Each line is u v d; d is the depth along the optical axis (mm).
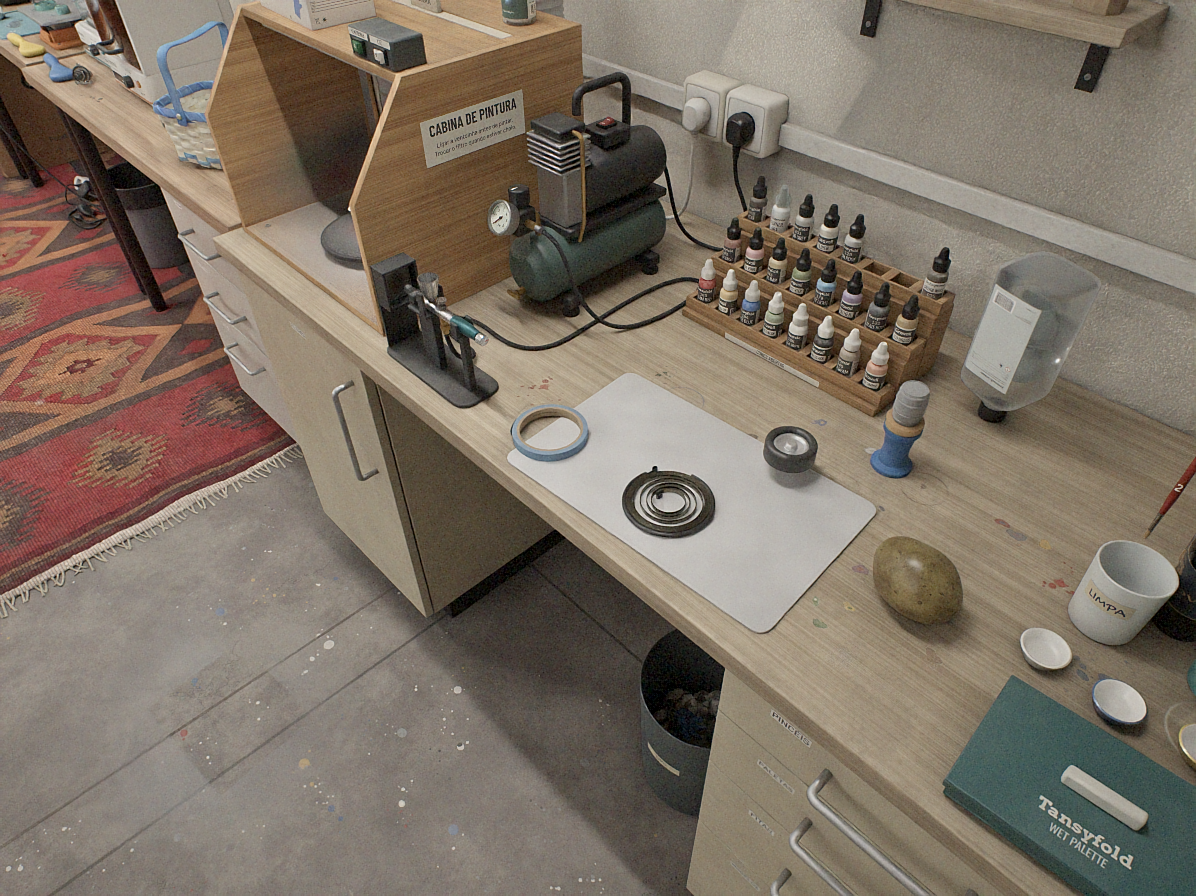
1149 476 946
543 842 1383
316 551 1857
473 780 1463
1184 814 636
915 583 761
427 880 1340
